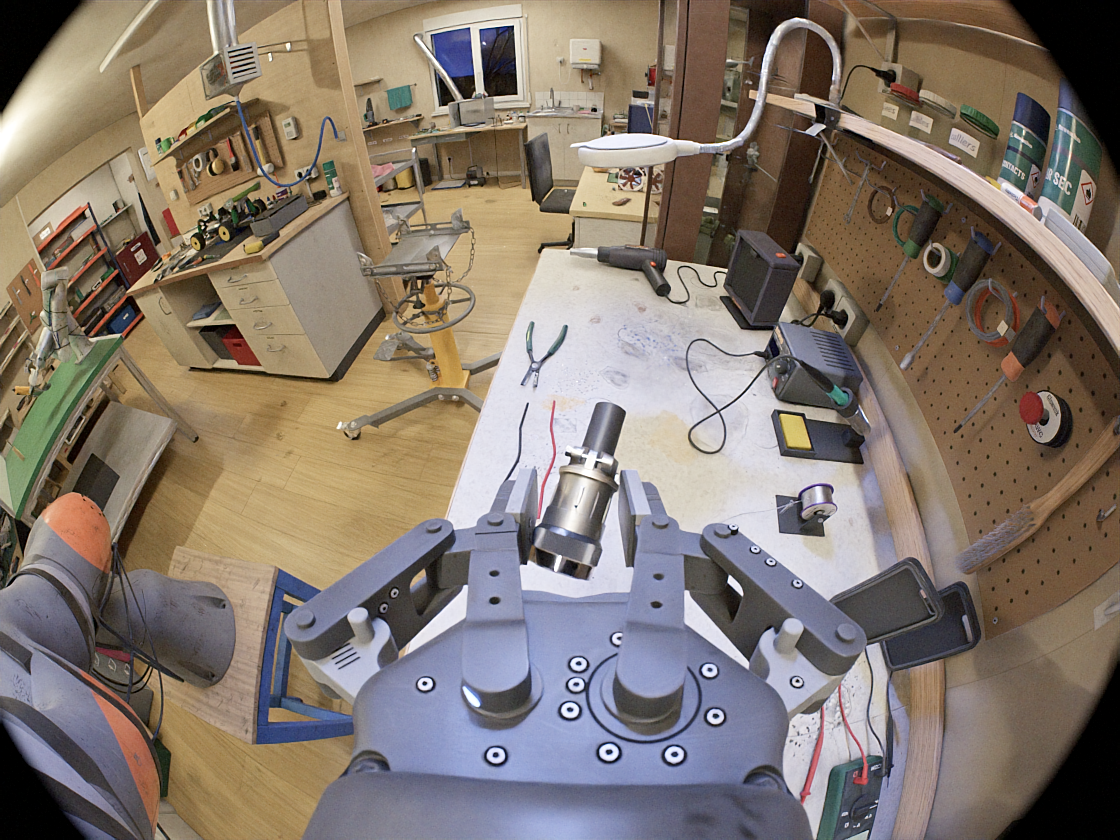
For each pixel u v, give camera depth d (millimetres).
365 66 3002
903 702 243
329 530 1326
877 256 456
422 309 1356
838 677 52
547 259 896
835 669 52
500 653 56
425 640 370
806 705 52
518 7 2428
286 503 1397
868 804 147
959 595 203
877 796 152
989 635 155
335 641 67
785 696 52
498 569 82
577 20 2515
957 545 274
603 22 2493
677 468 507
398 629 86
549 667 61
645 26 2446
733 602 95
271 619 546
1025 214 68
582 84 3143
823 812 180
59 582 121
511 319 2134
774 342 592
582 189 1571
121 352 1037
